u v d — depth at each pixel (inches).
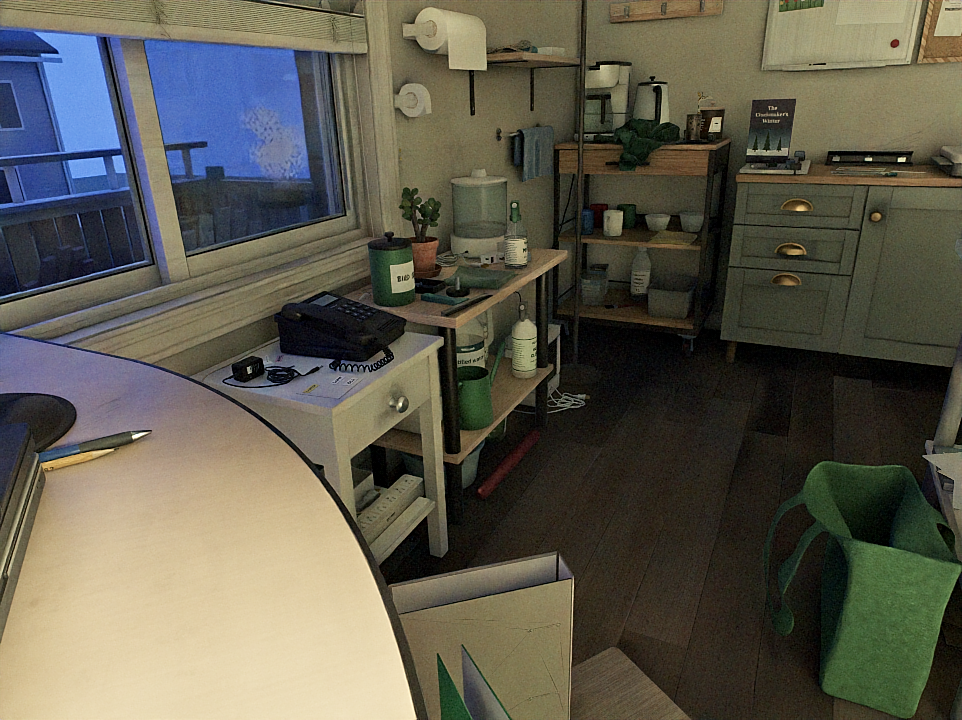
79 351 31.18
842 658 45.00
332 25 57.59
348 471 46.33
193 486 19.74
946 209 83.31
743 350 109.16
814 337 95.56
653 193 116.00
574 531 65.14
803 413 87.38
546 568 42.89
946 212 83.67
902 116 96.45
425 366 54.19
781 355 106.61
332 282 62.30
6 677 13.26
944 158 90.00
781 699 46.49
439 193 78.77
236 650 13.73
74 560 16.65
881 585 42.46
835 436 81.33
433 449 57.66
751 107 104.69
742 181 92.33
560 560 42.38
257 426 23.31
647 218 111.11
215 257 53.35
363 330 50.57
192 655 13.64
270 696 12.63
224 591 15.42
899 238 86.91
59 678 13.19
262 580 15.74
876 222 87.17
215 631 14.25
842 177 86.80
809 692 46.96
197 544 17.11
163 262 49.50
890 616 42.42
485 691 32.28
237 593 15.34
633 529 65.16
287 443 22.04
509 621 40.20
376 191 67.86
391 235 58.72
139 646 13.92
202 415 24.26
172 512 18.50
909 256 87.11
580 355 109.26
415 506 57.88
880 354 92.46
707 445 80.20
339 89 63.02
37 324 41.17
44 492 19.68
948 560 44.35
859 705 45.85
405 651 13.55
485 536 64.82
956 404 58.78
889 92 96.16
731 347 103.05
